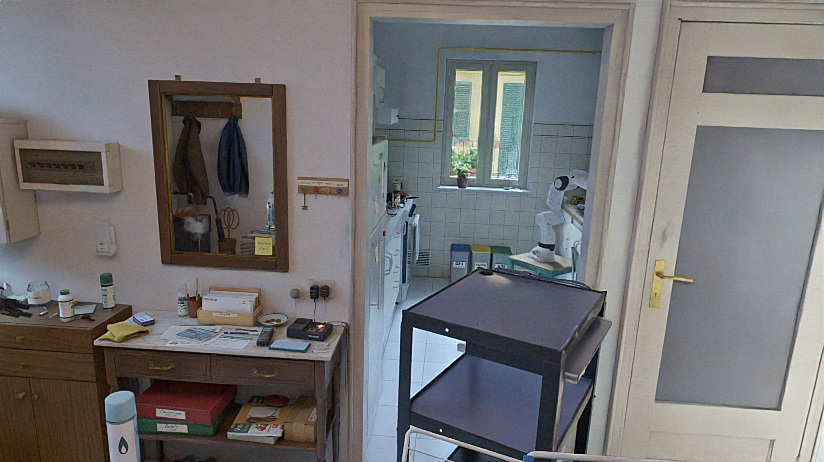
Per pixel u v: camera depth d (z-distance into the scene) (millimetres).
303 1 2119
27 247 2445
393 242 4045
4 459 2357
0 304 2132
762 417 2369
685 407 2384
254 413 2331
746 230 2207
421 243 5617
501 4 2050
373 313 2694
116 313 2352
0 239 2240
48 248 2439
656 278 2258
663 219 2203
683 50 2053
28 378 2255
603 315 2126
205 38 2178
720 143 2137
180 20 2169
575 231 4650
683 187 2168
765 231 2202
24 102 2292
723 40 2035
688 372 2365
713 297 2280
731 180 2166
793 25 2006
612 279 2285
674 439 2438
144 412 2249
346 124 2216
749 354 2326
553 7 2045
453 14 2079
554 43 5087
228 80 2210
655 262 2243
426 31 5144
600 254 2243
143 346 2113
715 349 2332
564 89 5174
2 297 2141
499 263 5296
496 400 2039
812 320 2254
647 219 2205
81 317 2283
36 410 2288
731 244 2224
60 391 2258
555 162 5330
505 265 5297
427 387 2107
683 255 2249
